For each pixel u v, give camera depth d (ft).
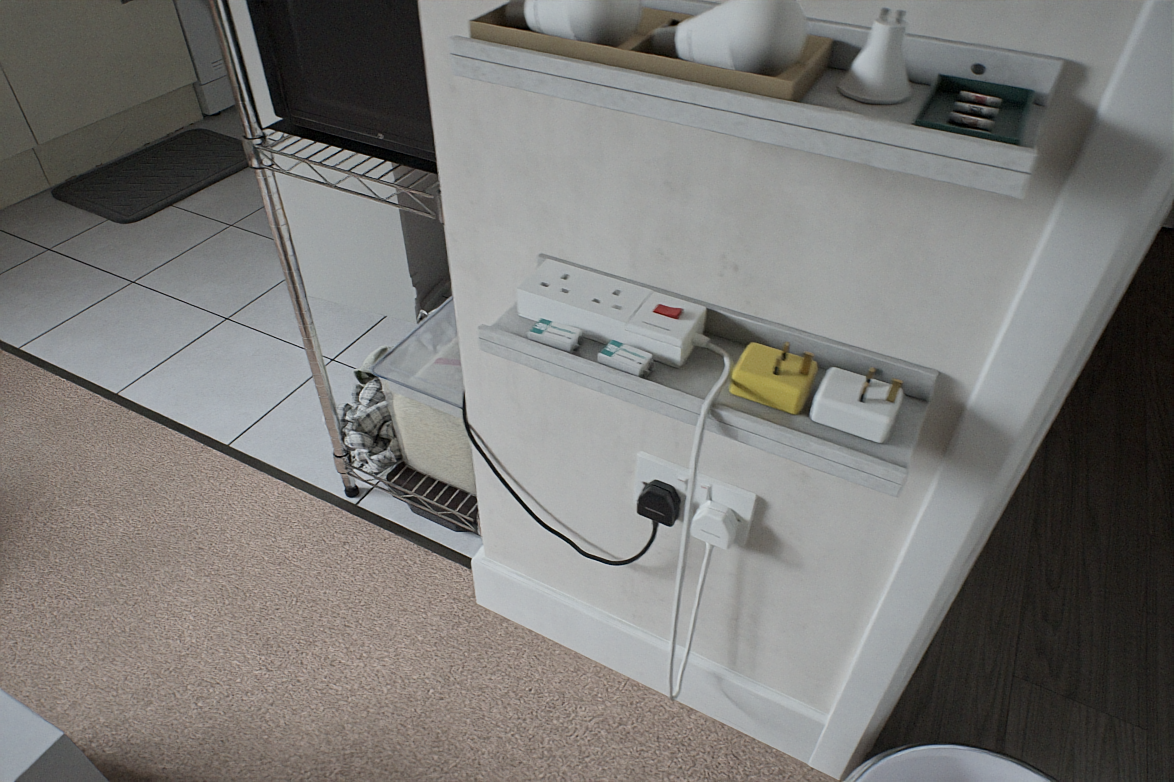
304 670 4.174
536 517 3.666
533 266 2.834
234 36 3.226
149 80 8.530
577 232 2.650
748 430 2.254
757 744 3.910
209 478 5.171
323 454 5.346
